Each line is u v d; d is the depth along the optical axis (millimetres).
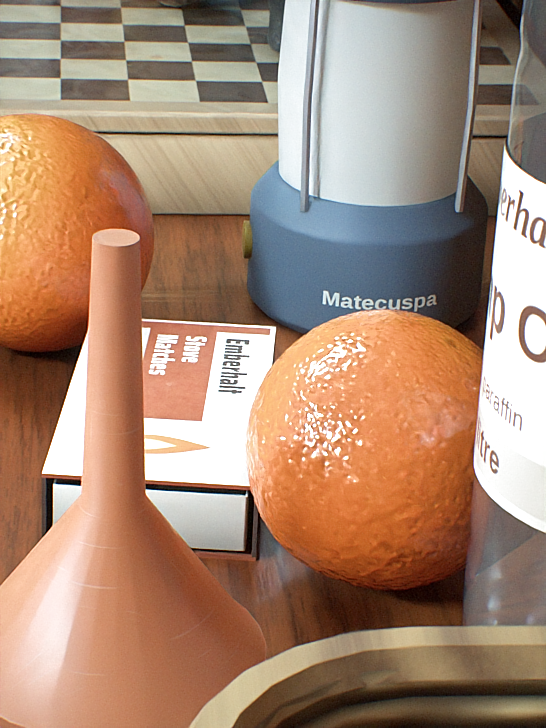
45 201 641
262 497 533
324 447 515
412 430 511
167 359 633
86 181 649
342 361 522
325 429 515
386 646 349
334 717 346
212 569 563
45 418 645
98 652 474
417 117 680
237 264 772
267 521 538
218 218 817
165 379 619
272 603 548
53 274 644
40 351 679
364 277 694
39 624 480
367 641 350
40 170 643
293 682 340
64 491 562
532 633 355
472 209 711
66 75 839
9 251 640
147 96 818
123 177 663
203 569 499
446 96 683
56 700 473
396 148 684
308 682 342
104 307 460
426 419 513
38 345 668
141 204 668
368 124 679
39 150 647
